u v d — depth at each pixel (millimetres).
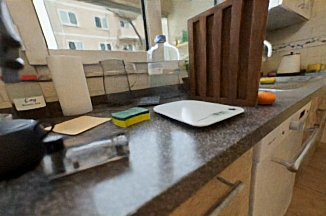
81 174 170
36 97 432
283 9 1022
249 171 389
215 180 280
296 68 1275
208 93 514
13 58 135
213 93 487
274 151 463
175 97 668
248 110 368
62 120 427
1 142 164
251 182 413
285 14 1128
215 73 463
